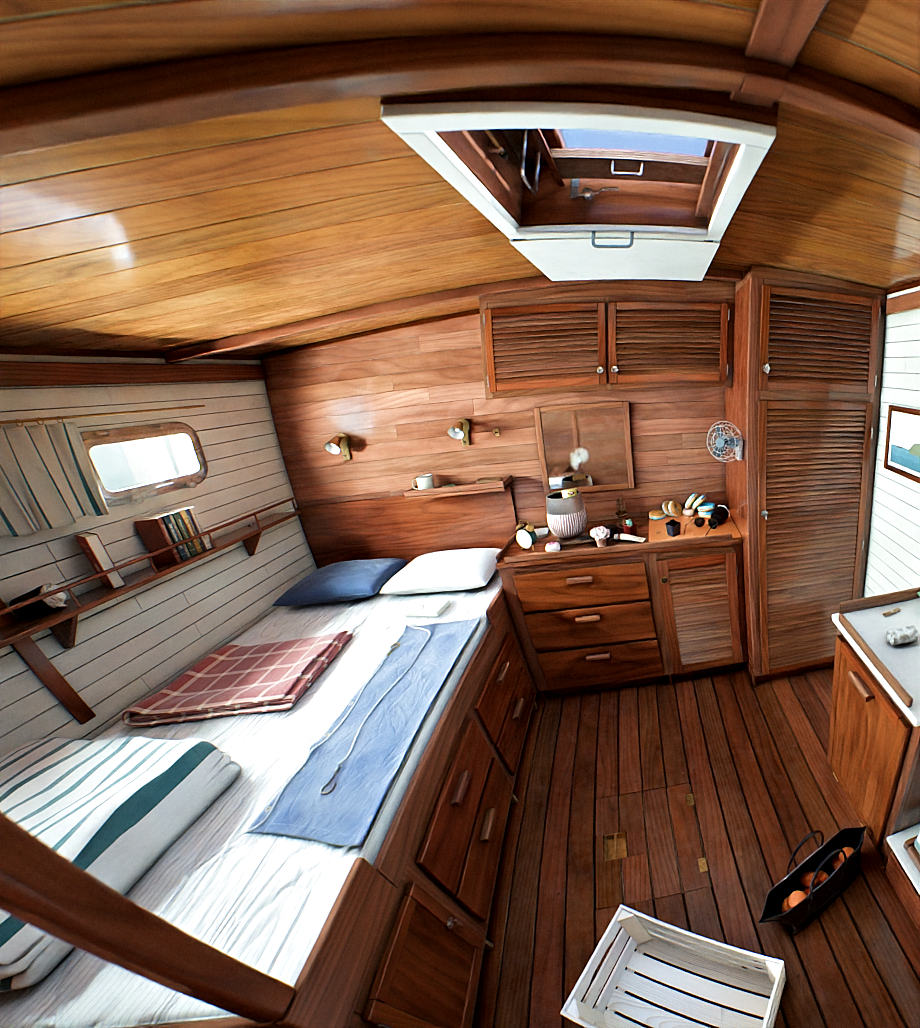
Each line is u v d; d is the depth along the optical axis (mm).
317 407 1242
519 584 1587
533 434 1815
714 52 346
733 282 1749
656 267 1230
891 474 1859
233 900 296
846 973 872
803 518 1912
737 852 1262
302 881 384
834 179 740
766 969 797
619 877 1090
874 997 802
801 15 293
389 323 1271
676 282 1649
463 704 1052
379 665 989
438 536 1717
